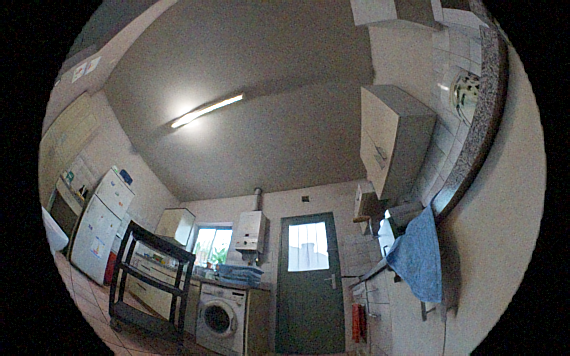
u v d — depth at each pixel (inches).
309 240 82.17
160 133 75.42
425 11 10.25
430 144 31.35
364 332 23.25
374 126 42.90
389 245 17.23
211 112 69.60
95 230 28.57
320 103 67.65
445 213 7.50
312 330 46.25
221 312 51.40
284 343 42.64
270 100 66.90
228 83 60.09
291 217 94.35
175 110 66.40
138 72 45.44
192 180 105.48
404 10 12.14
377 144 43.49
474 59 7.91
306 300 58.31
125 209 53.73
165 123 71.08
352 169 96.22
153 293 44.78
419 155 34.47
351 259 67.93
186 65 50.88
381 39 36.92
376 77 53.39
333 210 91.18
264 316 50.37
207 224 107.30
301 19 41.44
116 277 16.35
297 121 74.47
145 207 86.50
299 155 89.15
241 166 95.29
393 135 32.05
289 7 37.59
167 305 40.96
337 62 53.83
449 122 22.00
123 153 70.02
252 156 89.80
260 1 34.98
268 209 102.59
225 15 37.69
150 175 96.77
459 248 5.46
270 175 100.54
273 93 64.57
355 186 99.37
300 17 40.81
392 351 8.71
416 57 25.10
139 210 79.89
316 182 104.80
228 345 30.17
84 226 21.39
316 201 98.73
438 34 13.33
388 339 11.78
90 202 29.22
